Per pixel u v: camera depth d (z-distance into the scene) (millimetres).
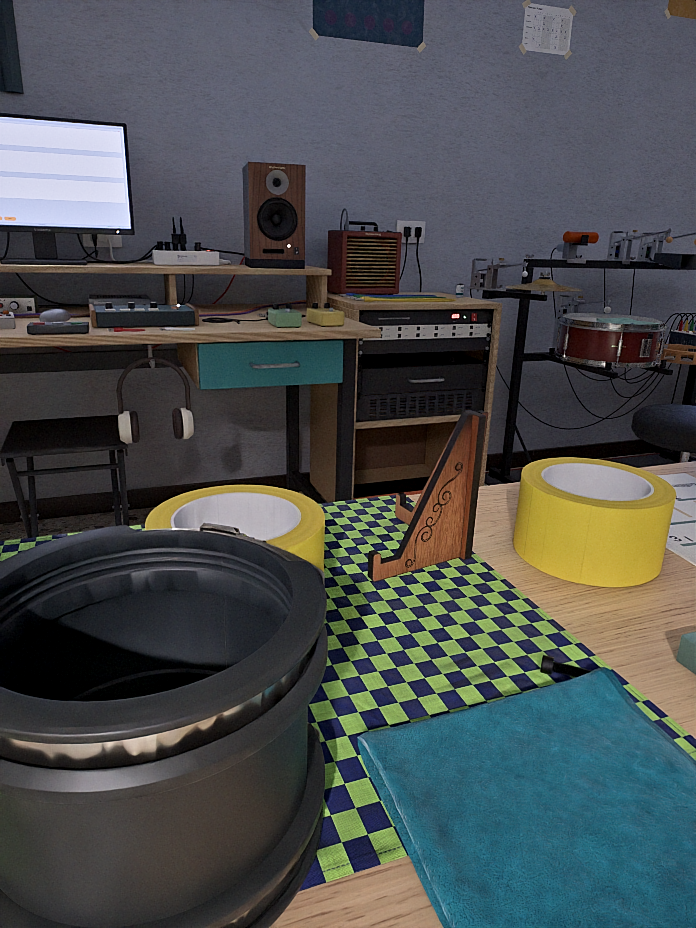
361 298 2080
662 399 3156
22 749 176
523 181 2536
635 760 291
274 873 217
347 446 1875
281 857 222
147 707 176
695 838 254
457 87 2331
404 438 2680
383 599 429
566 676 358
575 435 3033
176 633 300
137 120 2013
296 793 236
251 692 185
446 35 2261
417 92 2286
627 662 373
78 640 280
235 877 212
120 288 2145
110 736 168
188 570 288
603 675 338
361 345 2038
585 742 301
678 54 2602
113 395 2243
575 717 316
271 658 198
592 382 2970
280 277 2319
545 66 2422
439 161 2392
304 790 249
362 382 2078
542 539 469
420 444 2716
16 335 1458
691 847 250
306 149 2215
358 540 512
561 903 228
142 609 293
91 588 276
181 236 1987
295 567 253
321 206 2292
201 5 1977
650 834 255
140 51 1959
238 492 440
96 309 1632
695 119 2725
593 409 3022
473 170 2450
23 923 199
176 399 2324
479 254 2567
